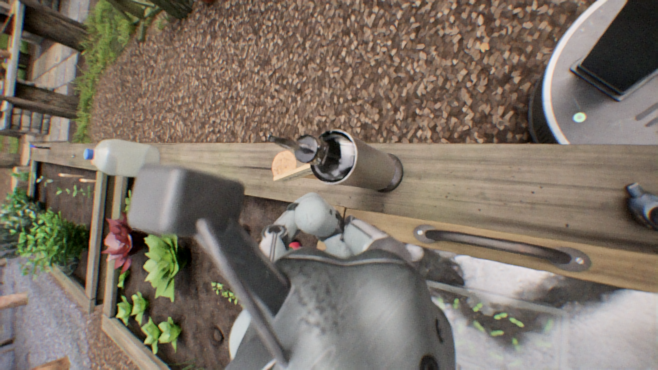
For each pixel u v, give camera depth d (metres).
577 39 0.583
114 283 1.053
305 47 1.337
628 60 0.457
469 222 0.379
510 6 0.865
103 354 2.505
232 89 1.639
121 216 1.054
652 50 0.407
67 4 4.016
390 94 1.078
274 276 0.083
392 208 0.442
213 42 1.783
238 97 1.602
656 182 0.282
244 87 1.576
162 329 0.863
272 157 0.599
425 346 0.080
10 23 2.728
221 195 0.072
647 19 0.377
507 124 0.852
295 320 0.080
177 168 0.061
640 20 0.386
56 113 3.141
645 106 0.520
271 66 1.462
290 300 0.084
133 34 2.528
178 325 0.870
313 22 1.317
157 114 2.159
